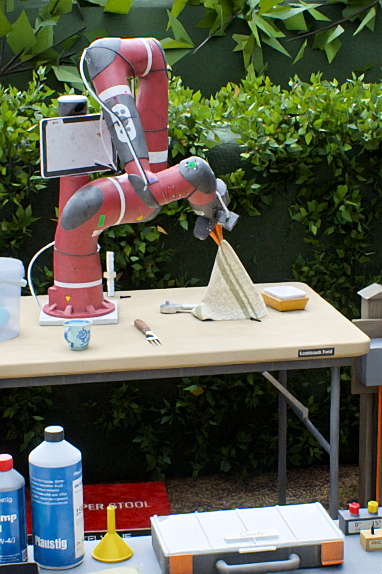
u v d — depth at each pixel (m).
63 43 9.250
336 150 4.510
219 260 3.992
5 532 2.274
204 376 4.592
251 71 9.312
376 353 3.946
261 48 9.558
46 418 4.647
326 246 4.621
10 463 2.276
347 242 4.644
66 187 3.926
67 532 2.281
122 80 3.762
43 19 8.821
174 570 2.233
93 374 3.645
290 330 3.848
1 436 4.633
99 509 4.171
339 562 2.274
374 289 4.063
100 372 3.624
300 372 4.762
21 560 2.298
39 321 3.929
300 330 3.847
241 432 4.663
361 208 4.641
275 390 4.718
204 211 3.781
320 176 4.636
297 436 4.823
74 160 3.909
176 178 3.677
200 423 4.748
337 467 3.861
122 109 3.726
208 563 2.251
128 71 3.811
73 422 4.667
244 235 4.633
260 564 2.231
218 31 9.400
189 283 4.635
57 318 3.945
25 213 4.406
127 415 4.596
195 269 4.628
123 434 4.708
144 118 3.915
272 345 3.701
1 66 9.039
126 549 2.340
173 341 3.753
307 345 3.700
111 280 4.255
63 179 3.929
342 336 3.780
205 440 4.765
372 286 4.093
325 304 4.134
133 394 4.683
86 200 3.853
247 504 4.595
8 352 3.667
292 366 3.740
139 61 3.822
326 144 4.592
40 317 3.959
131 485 4.361
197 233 3.846
